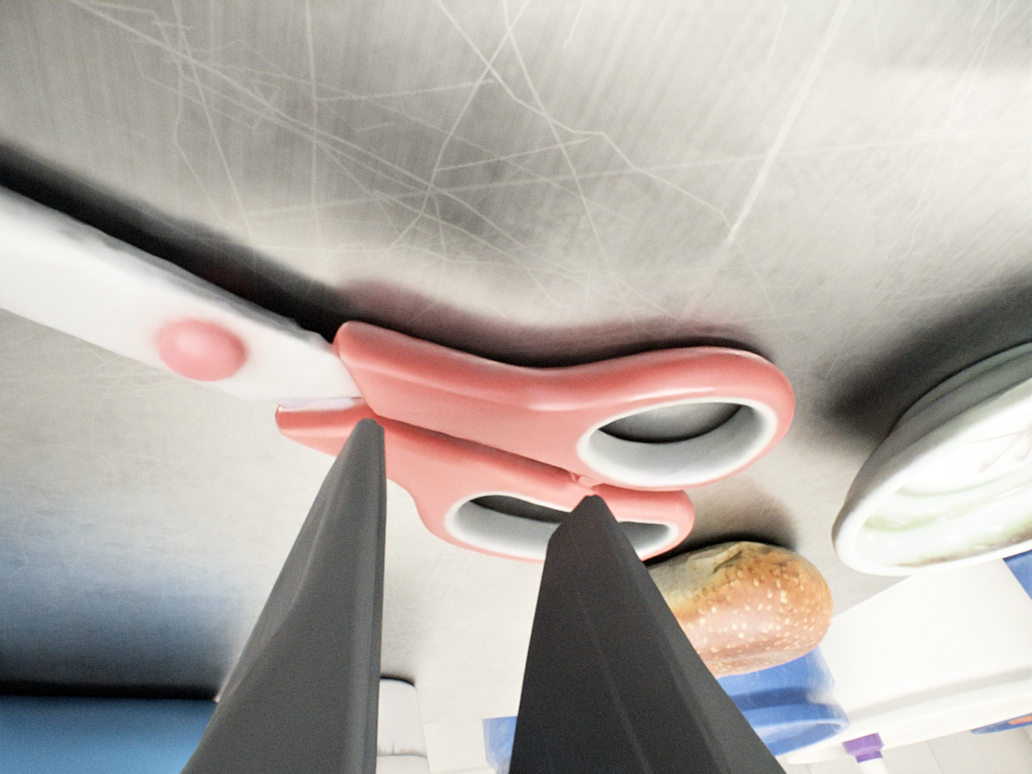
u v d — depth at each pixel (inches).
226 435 4.21
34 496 4.39
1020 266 4.21
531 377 3.91
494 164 2.95
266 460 4.51
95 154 2.61
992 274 4.22
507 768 27.26
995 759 57.95
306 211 2.98
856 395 5.17
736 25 2.63
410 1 2.36
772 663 7.96
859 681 34.35
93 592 5.65
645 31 2.59
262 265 3.18
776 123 3.03
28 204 2.56
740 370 4.08
